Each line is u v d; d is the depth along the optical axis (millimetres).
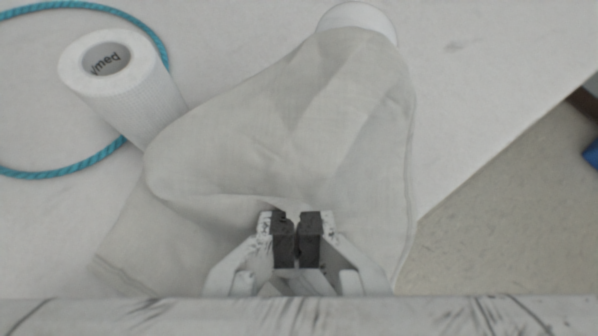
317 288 110
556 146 1351
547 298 54
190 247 153
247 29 233
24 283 141
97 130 181
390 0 269
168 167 120
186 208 106
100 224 157
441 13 268
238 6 244
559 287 1061
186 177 127
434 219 1128
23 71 194
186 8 237
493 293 1028
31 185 162
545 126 1398
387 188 171
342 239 83
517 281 1055
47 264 146
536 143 1346
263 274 86
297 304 53
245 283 66
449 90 227
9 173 158
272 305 53
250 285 65
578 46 268
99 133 180
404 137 171
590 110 1430
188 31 226
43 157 170
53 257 147
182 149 125
